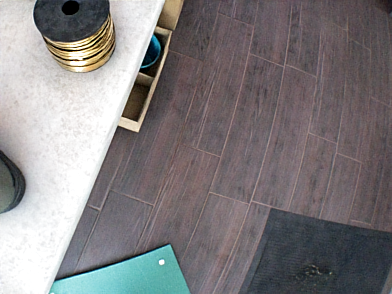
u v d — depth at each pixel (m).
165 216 1.032
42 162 0.387
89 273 0.971
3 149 0.396
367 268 0.832
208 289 0.928
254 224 0.989
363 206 0.939
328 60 1.154
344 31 1.189
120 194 1.069
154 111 1.151
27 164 0.388
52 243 0.354
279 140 1.075
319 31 1.198
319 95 1.112
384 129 1.027
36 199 0.373
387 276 0.792
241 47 1.202
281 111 1.109
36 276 0.341
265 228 0.977
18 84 0.422
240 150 1.080
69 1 0.356
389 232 0.869
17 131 0.402
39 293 0.334
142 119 1.088
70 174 0.380
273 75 1.155
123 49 0.426
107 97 0.407
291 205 0.993
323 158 1.032
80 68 0.403
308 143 1.058
